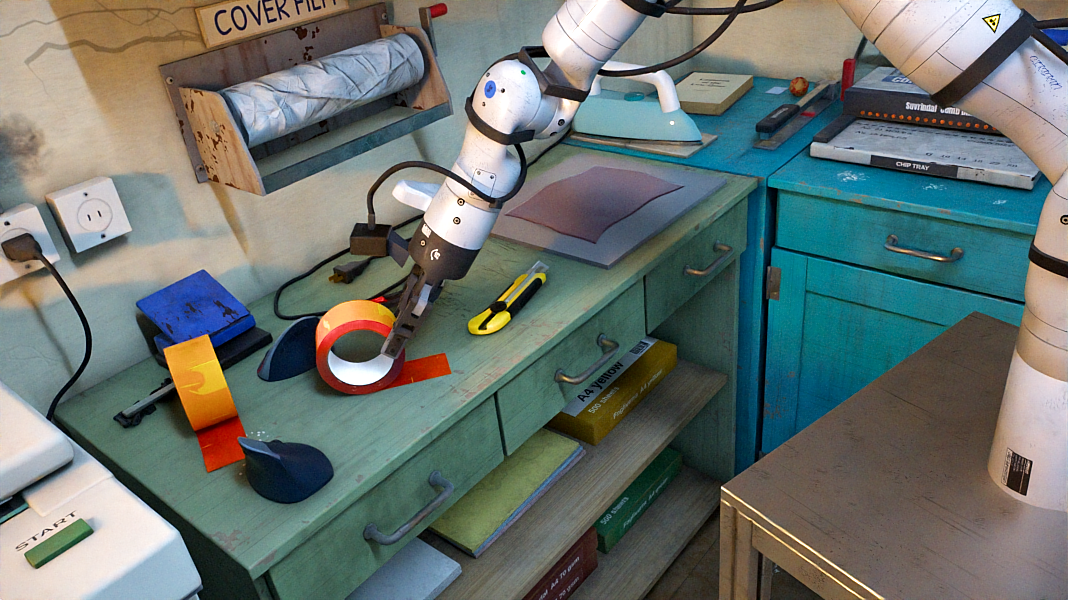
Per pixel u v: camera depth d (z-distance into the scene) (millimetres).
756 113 1710
